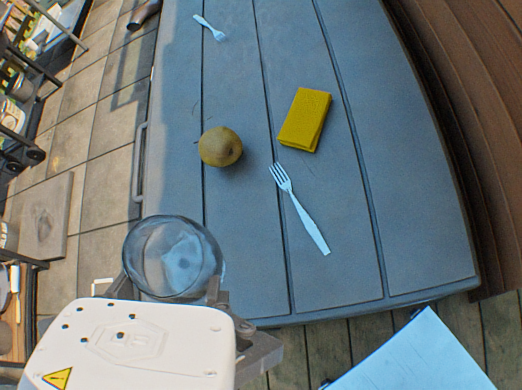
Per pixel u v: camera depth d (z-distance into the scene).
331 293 0.539
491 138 0.501
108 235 1.634
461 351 0.508
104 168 1.811
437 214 0.511
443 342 0.529
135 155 0.843
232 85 0.772
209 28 0.883
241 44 0.810
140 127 0.873
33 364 0.125
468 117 0.607
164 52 0.923
